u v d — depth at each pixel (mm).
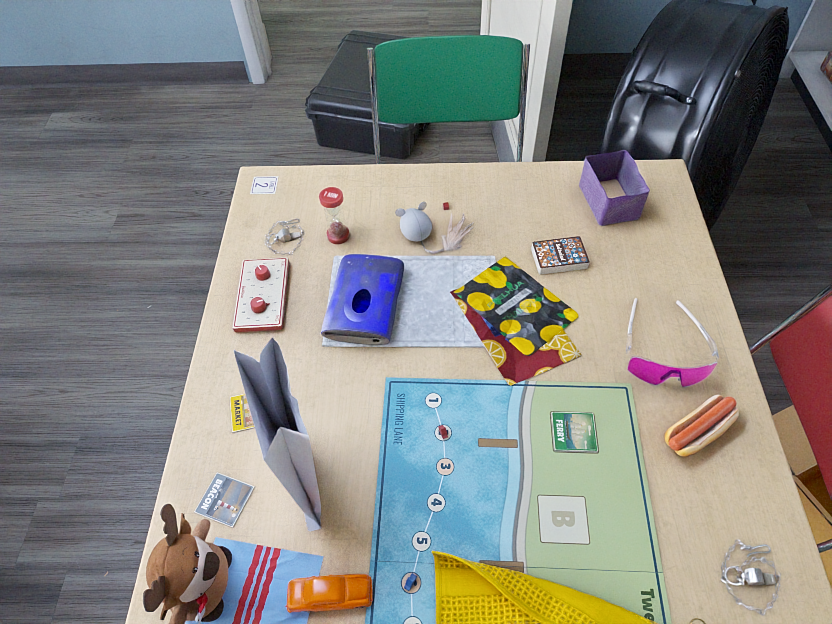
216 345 1050
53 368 1925
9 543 1623
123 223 2270
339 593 786
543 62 1636
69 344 1974
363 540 859
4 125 2618
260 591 824
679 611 796
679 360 1005
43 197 2362
